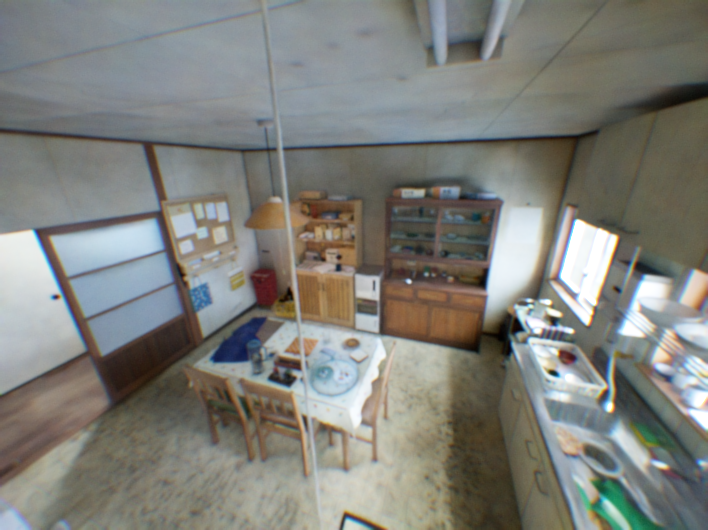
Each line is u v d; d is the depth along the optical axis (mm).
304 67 748
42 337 2802
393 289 3148
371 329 3423
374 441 1889
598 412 1482
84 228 2144
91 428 2243
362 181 3266
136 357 2625
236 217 3676
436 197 2779
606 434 1497
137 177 2459
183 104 1145
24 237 2615
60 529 671
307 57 682
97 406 2454
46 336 2831
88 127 1700
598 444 1451
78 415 2365
